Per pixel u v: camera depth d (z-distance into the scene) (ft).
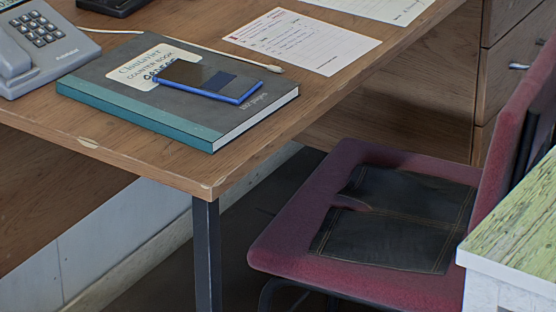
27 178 7.857
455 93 8.888
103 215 9.006
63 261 8.768
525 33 9.093
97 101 6.602
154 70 6.823
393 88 9.155
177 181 6.142
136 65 6.869
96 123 6.511
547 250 5.154
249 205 10.345
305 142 9.809
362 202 7.626
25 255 8.046
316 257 7.239
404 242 7.333
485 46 8.605
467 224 7.470
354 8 7.576
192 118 6.419
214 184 6.061
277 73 6.932
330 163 8.033
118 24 7.413
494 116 9.035
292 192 10.496
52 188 8.088
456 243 7.322
